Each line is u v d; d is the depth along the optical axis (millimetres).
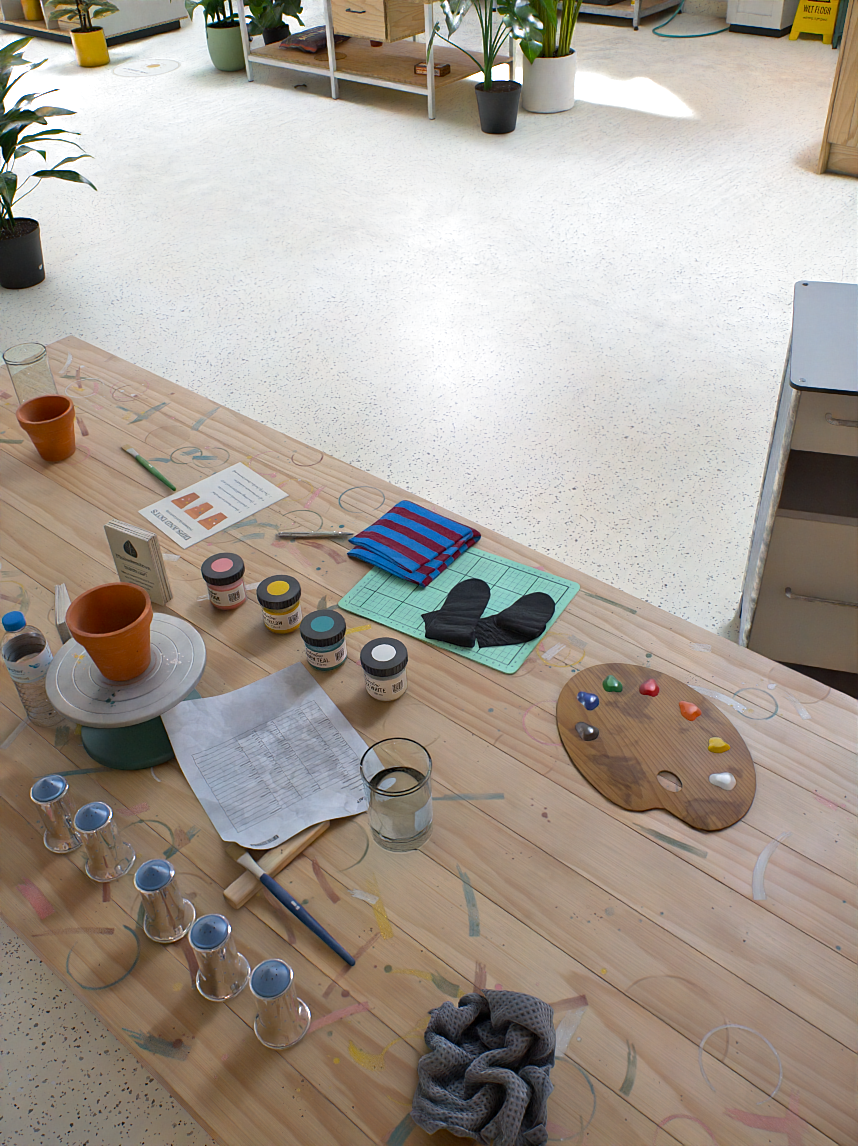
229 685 1438
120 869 1201
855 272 4145
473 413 3439
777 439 2132
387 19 5837
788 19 7023
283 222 4841
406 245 4564
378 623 1523
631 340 3785
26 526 1751
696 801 1246
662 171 5143
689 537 2876
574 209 4804
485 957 1106
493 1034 1018
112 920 1160
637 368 3623
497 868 1190
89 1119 1736
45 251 4697
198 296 4249
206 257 4560
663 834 1216
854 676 2283
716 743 1307
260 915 1157
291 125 6014
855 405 1786
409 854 1210
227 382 3677
